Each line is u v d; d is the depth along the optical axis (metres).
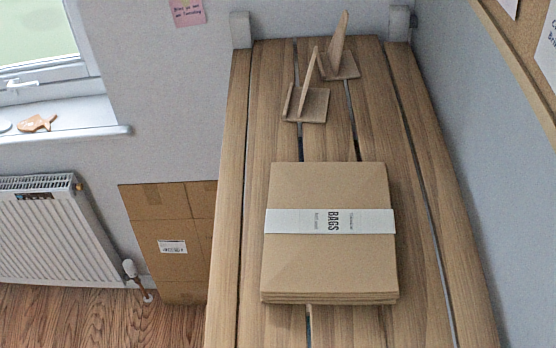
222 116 1.329
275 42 1.108
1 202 1.459
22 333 1.859
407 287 0.665
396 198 0.776
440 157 0.829
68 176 1.441
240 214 0.778
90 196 1.581
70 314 1.927
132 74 1.220
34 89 1.428
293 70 1.028
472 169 0.773
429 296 0.651
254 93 0.984
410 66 1.014
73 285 1.848
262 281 0.652
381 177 0.761
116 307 1.947
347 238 0.689
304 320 0.645
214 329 0.644
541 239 0.519
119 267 1.791
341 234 0.694
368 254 0.668
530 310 0.540
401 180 0.800
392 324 0.628
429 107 0.920
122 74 1.219
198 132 1.372
